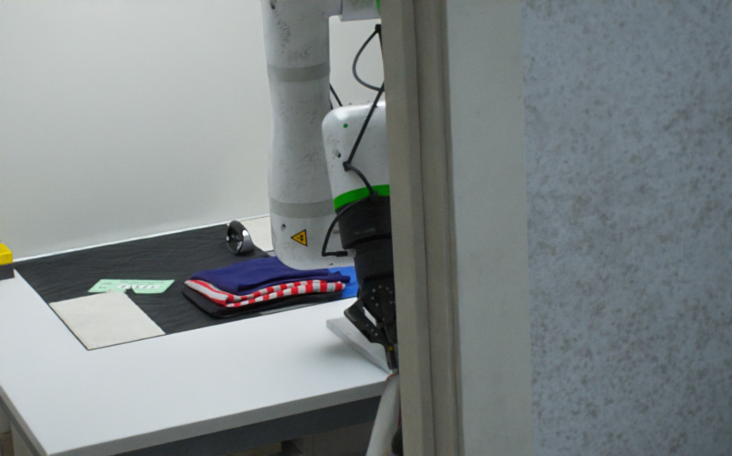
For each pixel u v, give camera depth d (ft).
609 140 4.496
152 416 8.445
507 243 4.423
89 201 11.275
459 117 4.278
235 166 11.592
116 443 8.219
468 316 4.437
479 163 4.332
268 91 11.541
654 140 4.546
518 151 4.364
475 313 4.442
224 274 10.185
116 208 11.357
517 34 4.277
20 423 8.649
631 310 4.661
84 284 10.549
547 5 4.327
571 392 4.659
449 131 4.288
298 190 8.738
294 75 8.557
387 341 7.226
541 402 4.632
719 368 4.820
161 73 11.232
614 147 4.507
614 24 4.412
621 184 4.545
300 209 8.770
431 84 4.302
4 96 10.888
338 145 7.331
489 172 4.349
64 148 11.120
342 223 7.314
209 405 8.525
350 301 9.873
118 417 8.466
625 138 4.512
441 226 4.391
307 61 8.536
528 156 4.421
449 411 4.544
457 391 4.513
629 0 4.409
